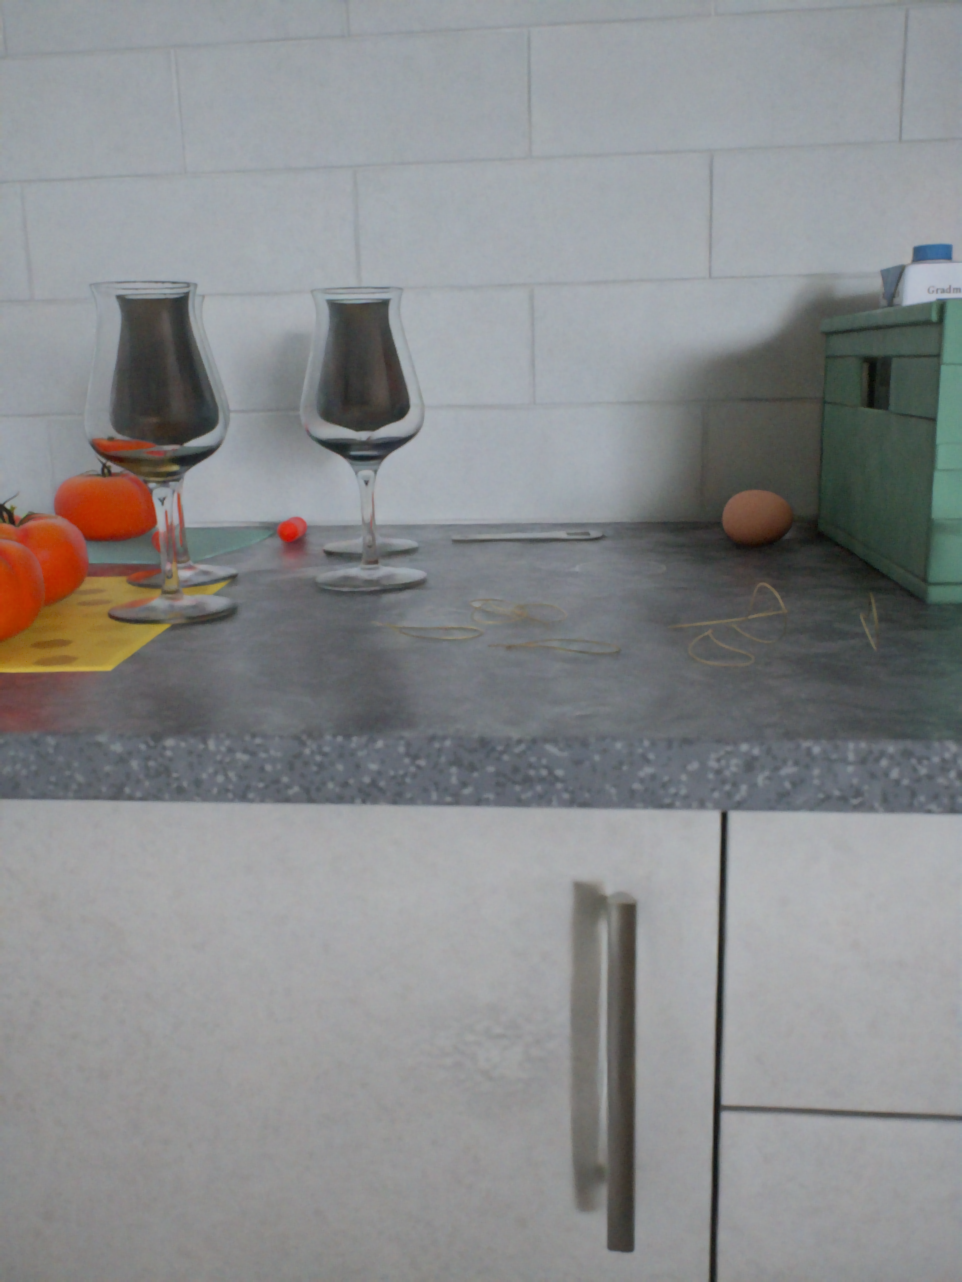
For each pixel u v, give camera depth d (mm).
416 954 497
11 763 475
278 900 498
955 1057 482
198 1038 519
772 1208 508
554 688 516
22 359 1059
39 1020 526
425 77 966
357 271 1010
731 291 980
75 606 723
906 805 439
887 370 860
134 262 1027
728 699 493
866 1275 511
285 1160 529
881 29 921
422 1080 512
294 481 1059
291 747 460
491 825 480
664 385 1004
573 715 476
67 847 503
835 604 674
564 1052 501
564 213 979
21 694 529
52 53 994
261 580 797
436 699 504
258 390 1042
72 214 1023
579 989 493
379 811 483
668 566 811
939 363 640
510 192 980
